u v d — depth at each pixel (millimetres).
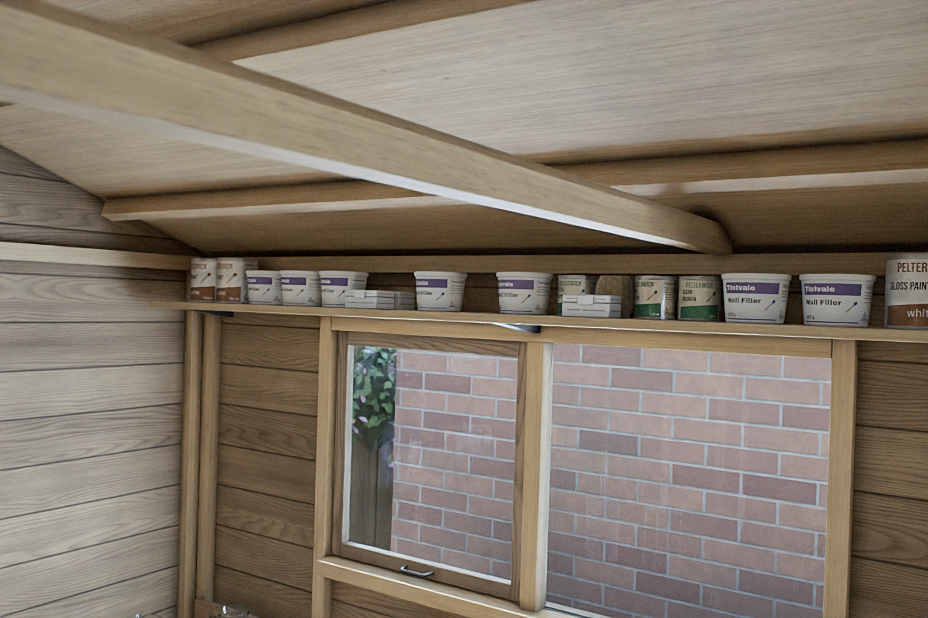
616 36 1070
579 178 1022
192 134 562
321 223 1981
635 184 1341
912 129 1118
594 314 1546
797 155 1214
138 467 2301
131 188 2044
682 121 1223
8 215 1983
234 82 570
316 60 1195
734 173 1256
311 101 632
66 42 469
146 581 2334
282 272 2039
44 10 458
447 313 1704
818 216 1406
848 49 996
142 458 2311
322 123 643
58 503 2110
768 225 1478
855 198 1323
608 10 1025
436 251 1989
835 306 1354
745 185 1263
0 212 1967
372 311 1814
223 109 563
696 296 1519
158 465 2355
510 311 1690
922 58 982
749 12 973
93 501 2191
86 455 2170
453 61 1206
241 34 1263
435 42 1171
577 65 1148
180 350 2405
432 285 1801
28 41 451
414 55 1214
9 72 443
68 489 2131
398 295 1914
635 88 1170
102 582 2220
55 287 2086
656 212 1244
